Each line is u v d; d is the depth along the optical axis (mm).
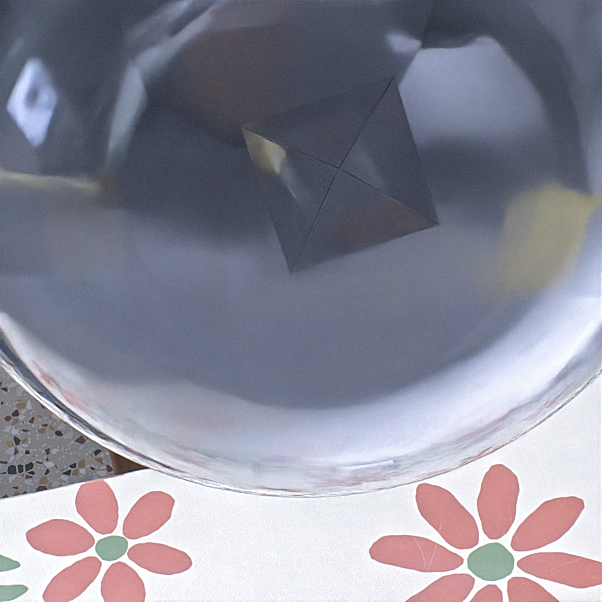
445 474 445
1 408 1440
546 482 441
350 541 432
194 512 441
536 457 447
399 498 441
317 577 425
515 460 447
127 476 451
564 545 427
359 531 434
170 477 450
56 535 439
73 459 1396
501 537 430
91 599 424
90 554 434
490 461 447
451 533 432
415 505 439
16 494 1374
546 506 436
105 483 450
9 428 1424
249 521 438
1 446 1410
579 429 453
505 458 447
